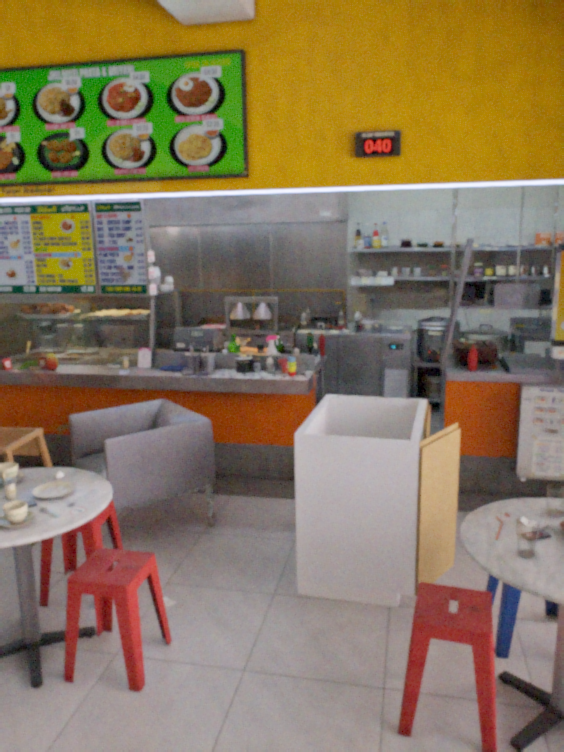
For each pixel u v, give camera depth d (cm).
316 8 405.3
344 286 701.5
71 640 259.9
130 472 361.4
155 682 262.0
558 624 229.1
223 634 293.1
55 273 490.3
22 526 242.9
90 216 473.8
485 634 217.5
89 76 439.4
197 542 382.8
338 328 669.3
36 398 507.3
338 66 410.1
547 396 412.1
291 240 702.5
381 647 281.8
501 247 635.0
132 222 468.5
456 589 244.5
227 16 407.5
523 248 631.0
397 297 691.8
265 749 226.7
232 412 474.9
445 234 667.4
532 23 382.4
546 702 239.3
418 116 406.7
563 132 391.7
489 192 650.1
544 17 380.5
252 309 729.0
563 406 411.4
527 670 265.3
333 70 411.2
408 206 669.4
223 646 284.4
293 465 473.6
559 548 218.6
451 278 496.3
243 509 428.2
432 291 682.5
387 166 417.2
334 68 410.8
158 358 487.8
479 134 401.7
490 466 442.6
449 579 336.6
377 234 671.8
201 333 504.6
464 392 435.5
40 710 247.5
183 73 425.8
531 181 401.4
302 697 252.1
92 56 441.5
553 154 395.5
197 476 388.7
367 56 405.3
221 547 376.0
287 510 425.4
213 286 732.6
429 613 229.3
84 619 306.6
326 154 423.5
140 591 330.2
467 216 659.1
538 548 218.9
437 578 321.6
